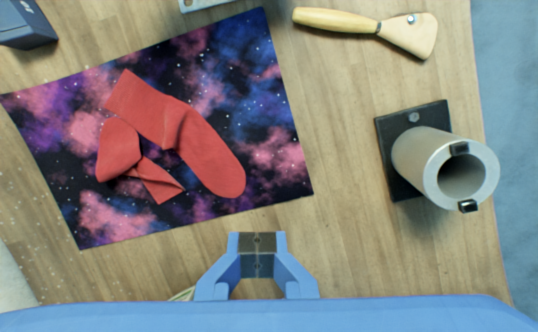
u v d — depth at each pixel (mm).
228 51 385
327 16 346
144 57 396
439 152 281
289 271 132
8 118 440
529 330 104
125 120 417
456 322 104
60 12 395
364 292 458
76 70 413
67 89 417
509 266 1370
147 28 390
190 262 473
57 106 425
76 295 511
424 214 418
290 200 432
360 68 378
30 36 377
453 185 321
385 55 372
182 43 387
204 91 400
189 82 399
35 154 447
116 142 423
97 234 472
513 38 1143
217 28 379
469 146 277
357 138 401
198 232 458
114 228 466
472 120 381
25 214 479
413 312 106
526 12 1123
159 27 388
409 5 356
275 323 102
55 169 450
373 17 363
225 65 389
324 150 409
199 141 416
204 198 439
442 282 442
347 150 406
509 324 105
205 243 462
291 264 135
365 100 388
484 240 420
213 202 440
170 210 449
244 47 382
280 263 138
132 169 425
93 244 478
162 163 432
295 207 434
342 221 432
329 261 450
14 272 505
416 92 379
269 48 379
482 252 425
